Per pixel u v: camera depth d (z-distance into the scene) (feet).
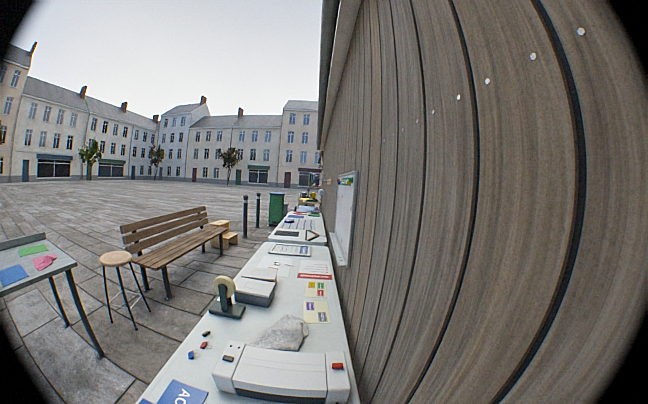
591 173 0.167
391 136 1.543
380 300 1.496
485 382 0.318
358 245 2.470
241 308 2.405
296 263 4.456
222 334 1.876
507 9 0.288
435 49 0.798
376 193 1.896
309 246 5.643
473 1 0.421
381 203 1.728
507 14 0.298
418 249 1.010
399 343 0.993
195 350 1.445
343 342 2.013
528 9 0.210
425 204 0.986
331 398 1.105
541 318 0.241
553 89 0.241
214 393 1.038
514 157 0.422
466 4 0.467
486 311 0.450
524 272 0.345
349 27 3.473
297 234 6.991
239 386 1.075
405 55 1.182
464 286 0.595
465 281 0.597
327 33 3.739
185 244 6.928
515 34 0.305
